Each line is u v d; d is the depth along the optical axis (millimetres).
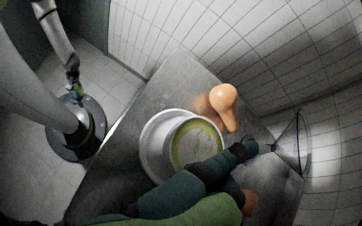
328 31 208
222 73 734
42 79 831
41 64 842
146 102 258
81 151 835
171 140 174
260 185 329
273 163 380
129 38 839
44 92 331
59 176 736
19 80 182
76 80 471
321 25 219
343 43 174
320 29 234
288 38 369
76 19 859
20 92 197
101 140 920
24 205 463
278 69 510
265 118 788
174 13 558
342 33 152
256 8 359
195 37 627
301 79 457
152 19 638
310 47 322
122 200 194
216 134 206
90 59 1068
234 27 482
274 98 653
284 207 333
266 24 388
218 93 270
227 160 86
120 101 1099
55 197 662
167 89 283
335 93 334
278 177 381
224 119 295
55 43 309
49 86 856
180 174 77
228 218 54
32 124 722
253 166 332
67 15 845
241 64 618
